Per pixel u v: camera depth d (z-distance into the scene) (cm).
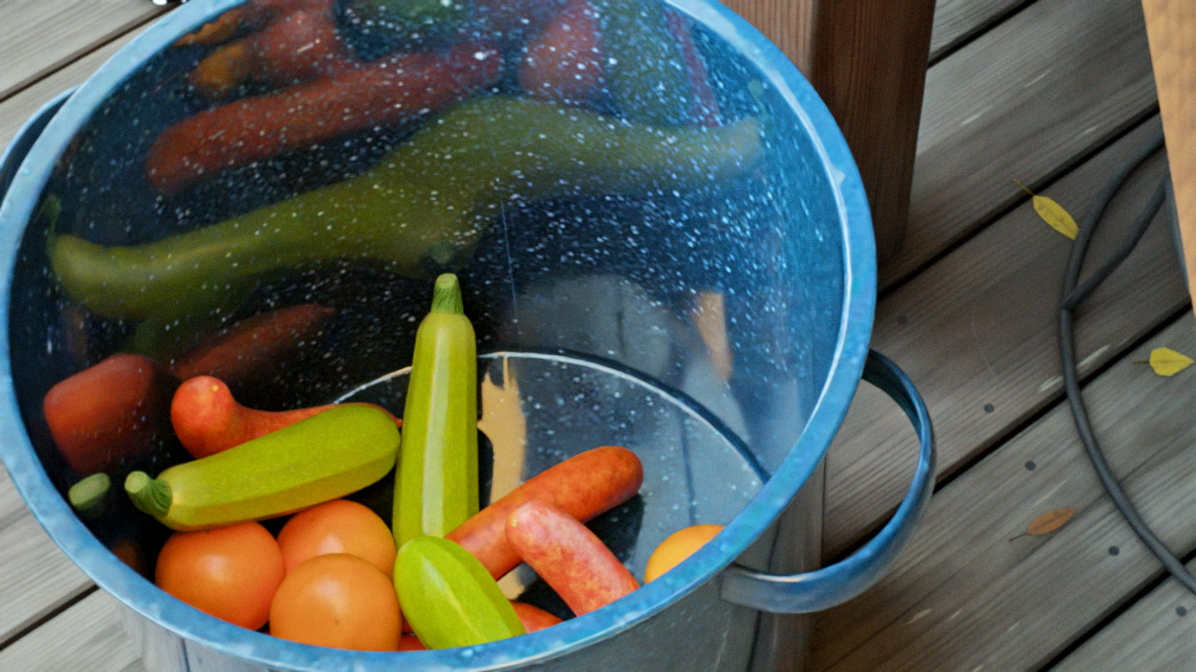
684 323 114.0
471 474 113.5
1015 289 124.6
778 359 106.0
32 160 88.9
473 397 115.1
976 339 122.7
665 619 79.5
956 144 131.2
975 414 119.8
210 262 105.2
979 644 111.6
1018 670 110.6
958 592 113.4
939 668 110.9
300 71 99.7
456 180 109.7
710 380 116.5
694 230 106.0
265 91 99.5
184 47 93.7
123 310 99.5
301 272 111.5
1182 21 18.9
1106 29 136.2
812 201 91.2
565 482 110.0
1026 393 120.4
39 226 88.8
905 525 81.1
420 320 119.8
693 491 117.5
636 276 113.3
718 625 83.8
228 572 104.9
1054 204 128.0
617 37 97.4
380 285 115.9
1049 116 132.2
